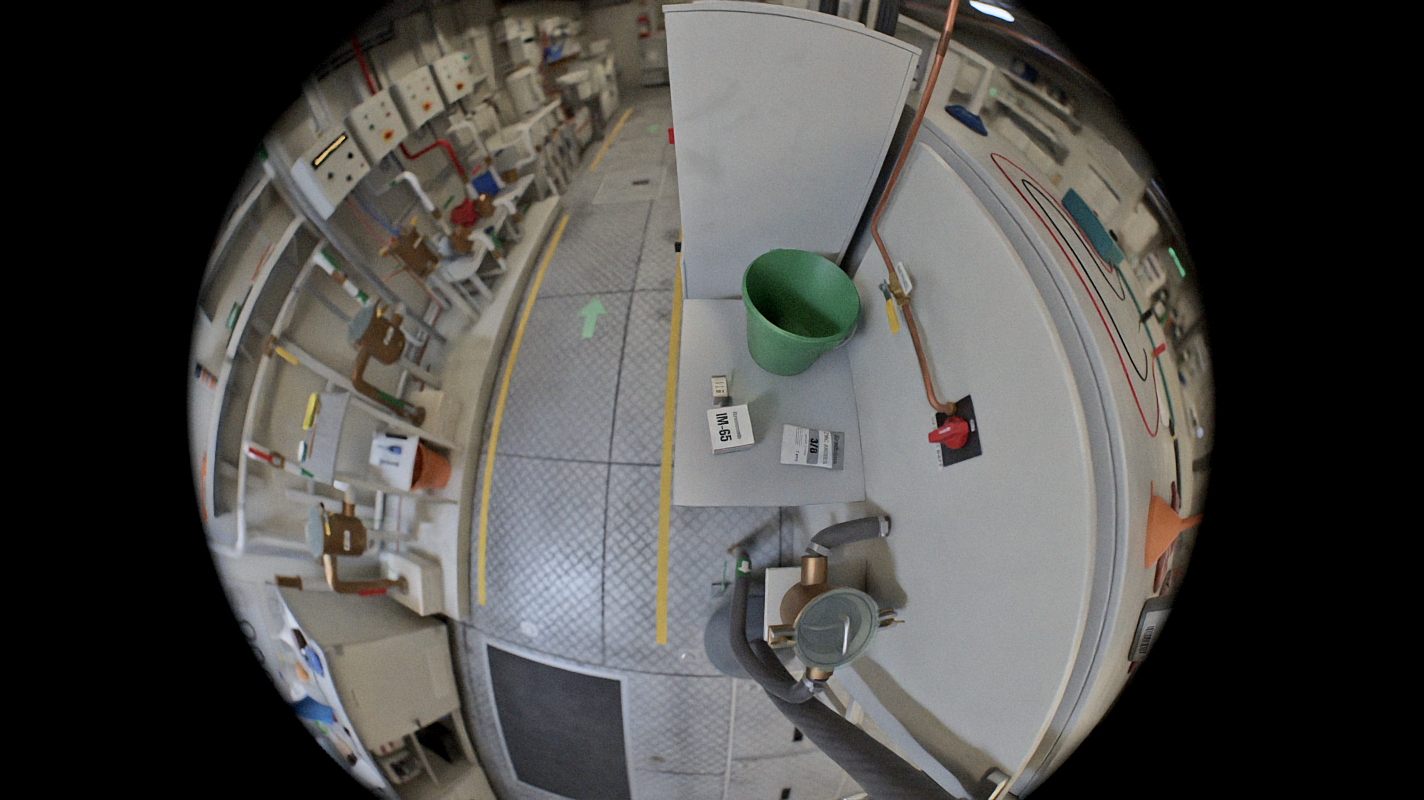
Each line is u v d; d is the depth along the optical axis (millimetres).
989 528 249
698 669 949
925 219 357
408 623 719
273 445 382
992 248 236
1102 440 129
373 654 408
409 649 604
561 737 769
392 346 838
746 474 624
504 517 1171
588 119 2073
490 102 1093
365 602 652
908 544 419
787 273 627
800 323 742
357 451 939
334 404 535
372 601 702
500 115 1526
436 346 1391
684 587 1081
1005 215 238
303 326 549
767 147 459
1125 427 103
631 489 1221
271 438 373
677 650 983
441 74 536
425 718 450
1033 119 682
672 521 1175
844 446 639
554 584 1075
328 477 451
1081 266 186
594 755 737
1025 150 1028
